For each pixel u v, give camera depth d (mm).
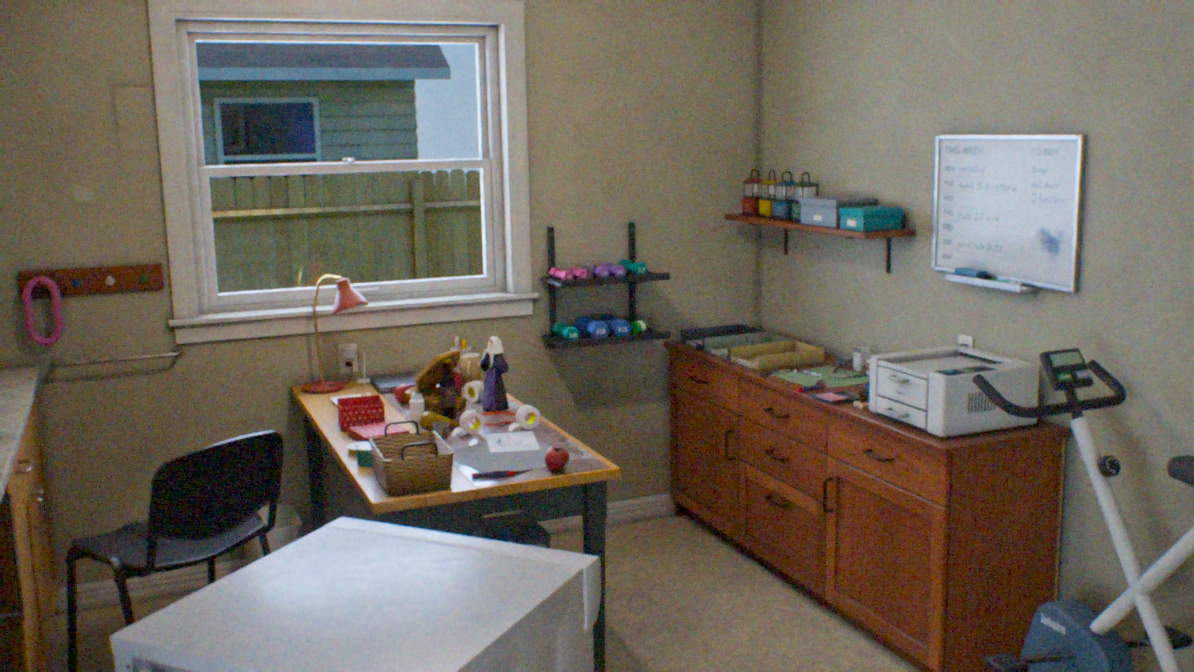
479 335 4585
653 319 4877
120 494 4148
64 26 3847
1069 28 3298
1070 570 3472
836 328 4520
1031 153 3462
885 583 3595
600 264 4742
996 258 3640
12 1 3776
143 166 4008
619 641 3812
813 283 4645
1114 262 3218
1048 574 3483
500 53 4484
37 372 3870
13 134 3837
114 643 1903
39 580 3480
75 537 4111
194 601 2038
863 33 4198
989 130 3635
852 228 4029
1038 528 3438
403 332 4462
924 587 3413
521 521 3158
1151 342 3124
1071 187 3327
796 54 4620
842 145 4379
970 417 3346
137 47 3943
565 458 3171
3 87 3805
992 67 3599
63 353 4002
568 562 2193
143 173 4012
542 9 4478
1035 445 3381
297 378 4331
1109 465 2887
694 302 4941
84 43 3878
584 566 2172
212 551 3504
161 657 1861
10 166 3849
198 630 1919
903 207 4068
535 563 2188
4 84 3805
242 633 1905
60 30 3844
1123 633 3301
